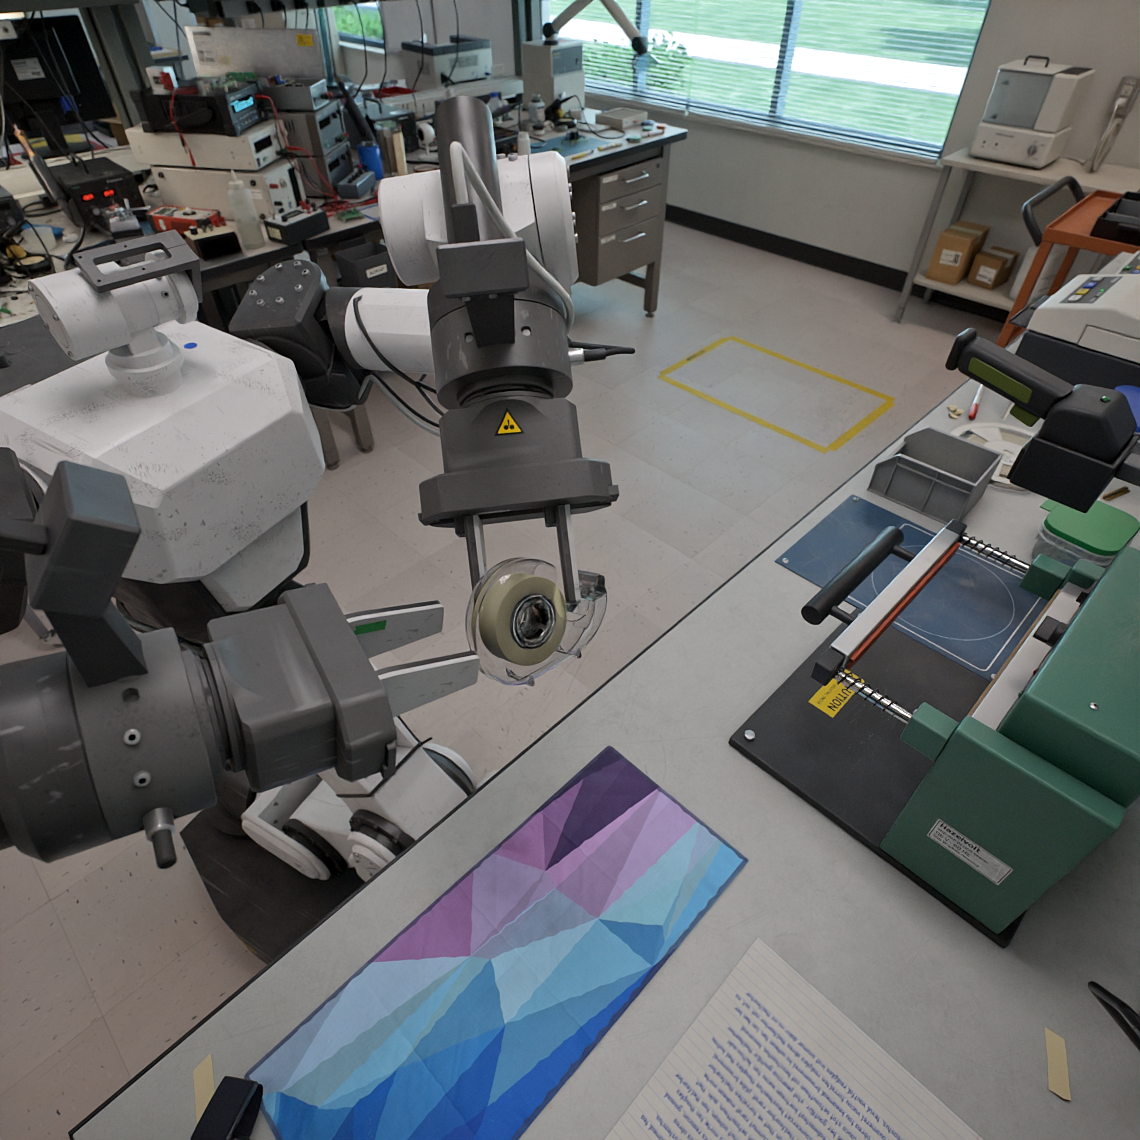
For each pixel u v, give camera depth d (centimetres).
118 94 236.6
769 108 380.0
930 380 311.1
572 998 58.9
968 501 98.6
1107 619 55.2
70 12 439.7
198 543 69.8
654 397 302.3
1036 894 55.7
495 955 61.3
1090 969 60.5
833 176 374.8
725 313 361.2
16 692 28.6
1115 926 63.0
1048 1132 52.7
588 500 44.0
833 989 59.4
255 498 74.1
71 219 207.7
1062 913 63.8
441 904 64.4
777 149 388.6
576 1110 53.7
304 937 62.7
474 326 40.1
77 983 141.6
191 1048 56.7
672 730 77.7
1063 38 286.8
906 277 373.4
